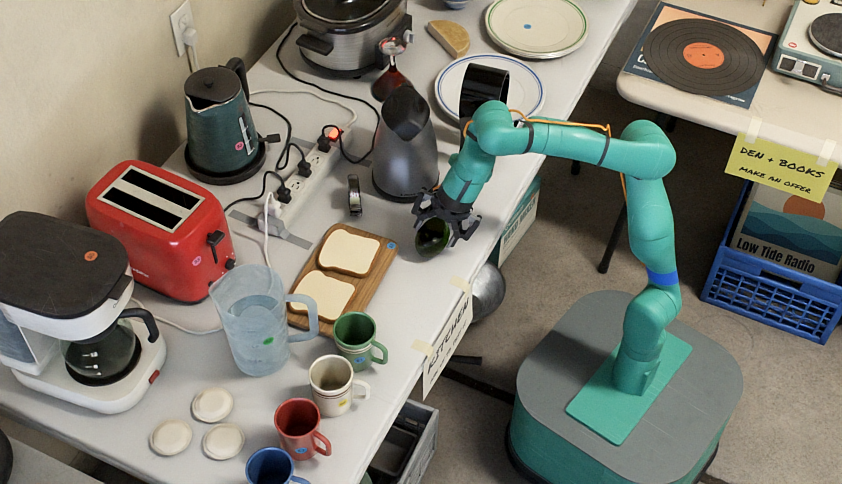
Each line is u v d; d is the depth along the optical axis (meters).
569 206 3.205
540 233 3.131
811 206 2.905
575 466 2.395
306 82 2.452
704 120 2.420
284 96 2.427
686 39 2.574
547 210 3.193
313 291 2.015
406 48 2.547
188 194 1.964
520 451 2.547
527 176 2.270
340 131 2.293
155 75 2.228
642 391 2.386
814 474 2.617
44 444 2.342
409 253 2.120
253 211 2.190
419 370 1.957
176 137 2.398
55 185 2.042
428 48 2.548
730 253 2.780
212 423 1.857
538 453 2.475
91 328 1.681
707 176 3.297
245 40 2.534
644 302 2.173
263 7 2.558
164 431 1.826
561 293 2.983
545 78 2.480
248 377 1.921
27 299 1.647
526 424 2.436
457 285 2.067
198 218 1.924
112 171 2.000
